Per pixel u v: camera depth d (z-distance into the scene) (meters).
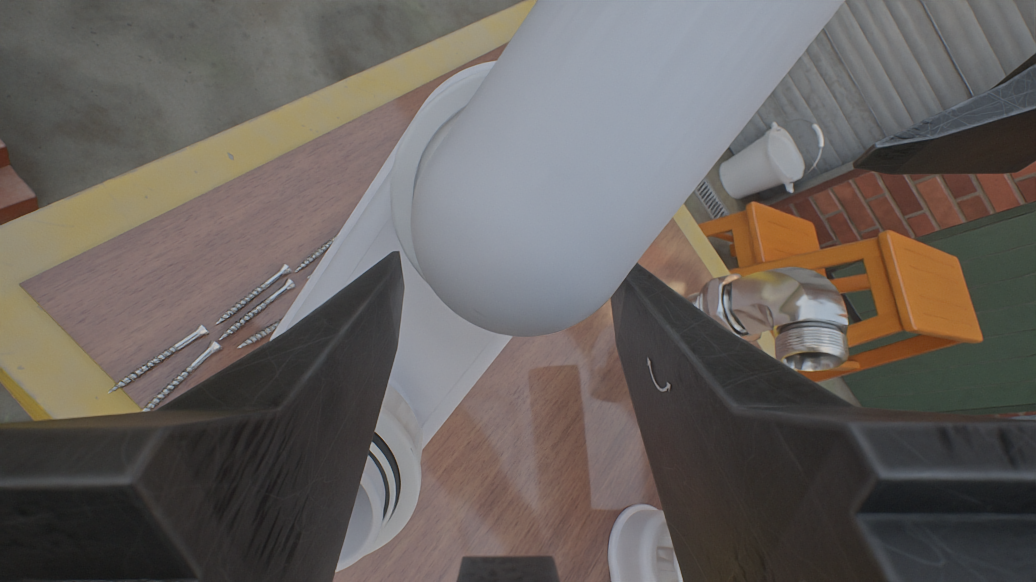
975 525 0.052
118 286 0.230
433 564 0.275
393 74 0.346
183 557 0.056
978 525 0.052
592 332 0.381
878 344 2.336
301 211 0.284
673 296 0.104
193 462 0.057
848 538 0.053
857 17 1.963
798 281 0.367
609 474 0.356
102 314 0.225
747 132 2.409
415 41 1.597
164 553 0.055
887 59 1.981
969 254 1.958
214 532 0.062
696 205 2.224
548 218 0.080
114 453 0.050
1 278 0.213
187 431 0.056
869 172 1.982
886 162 0.161
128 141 1.098
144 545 0.054
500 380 0.327
